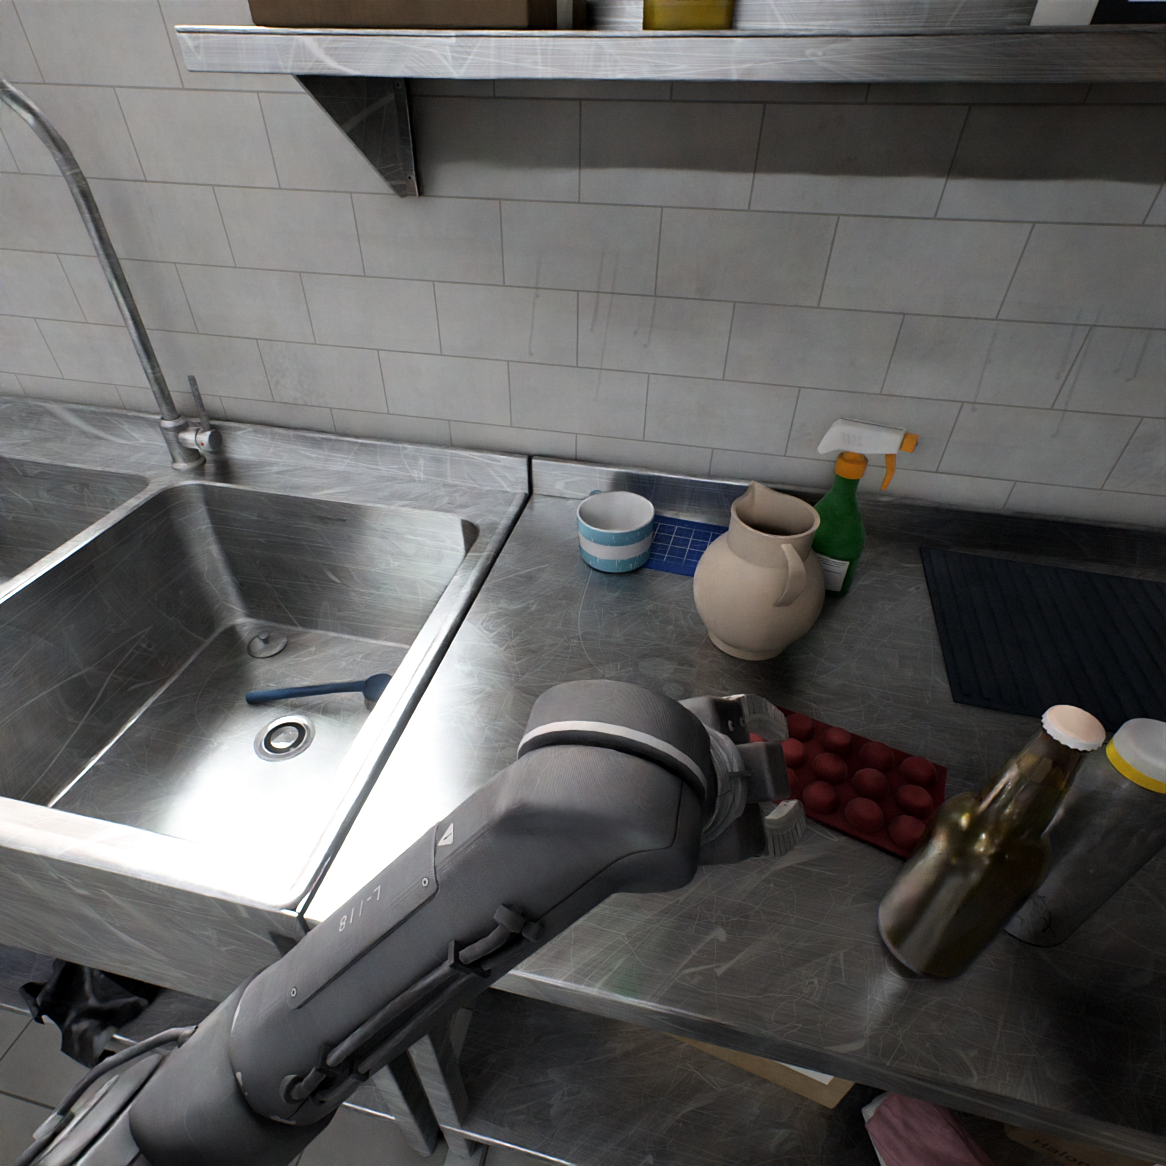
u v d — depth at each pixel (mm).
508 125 763
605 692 287
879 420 873
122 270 983
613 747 275
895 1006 475
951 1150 939
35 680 879
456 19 539
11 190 947
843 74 487
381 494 1034
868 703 702
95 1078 353
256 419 1093
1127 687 719
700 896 537
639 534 841
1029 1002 479
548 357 920
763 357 857
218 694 1079
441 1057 805
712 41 492
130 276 986
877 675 735
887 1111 970
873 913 527
